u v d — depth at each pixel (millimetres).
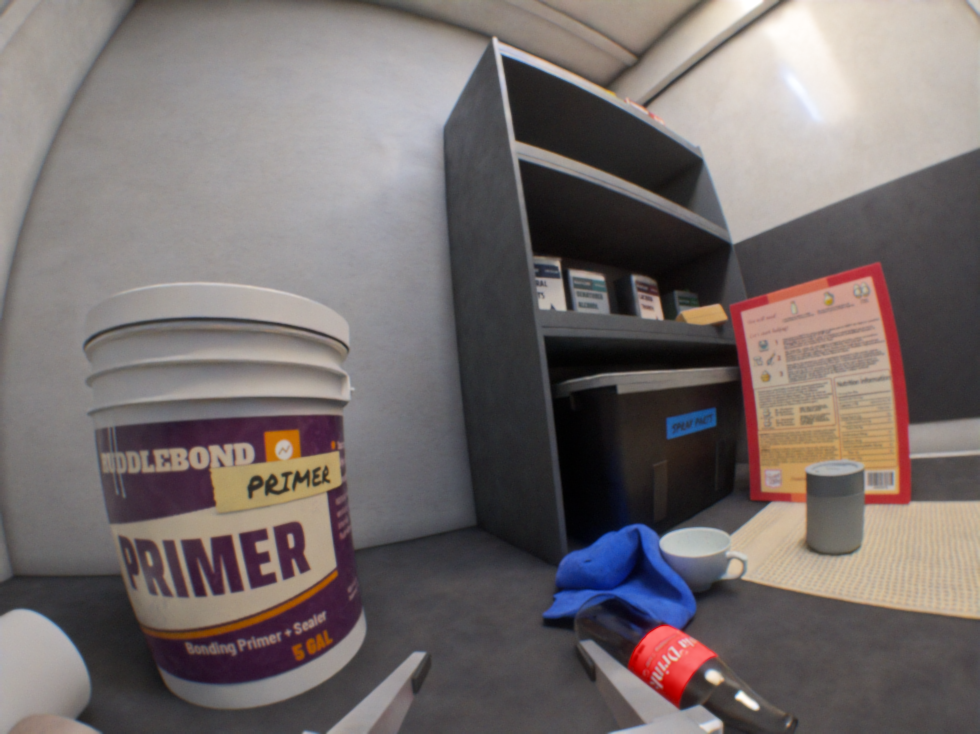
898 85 438
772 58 719
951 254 452
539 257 676
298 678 230
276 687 213
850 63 524
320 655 255
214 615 197
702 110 1003
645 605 299
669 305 990
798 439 541
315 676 244
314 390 310
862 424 439
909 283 561
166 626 179
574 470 591
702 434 627
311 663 245
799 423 540
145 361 188
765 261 924
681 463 590
